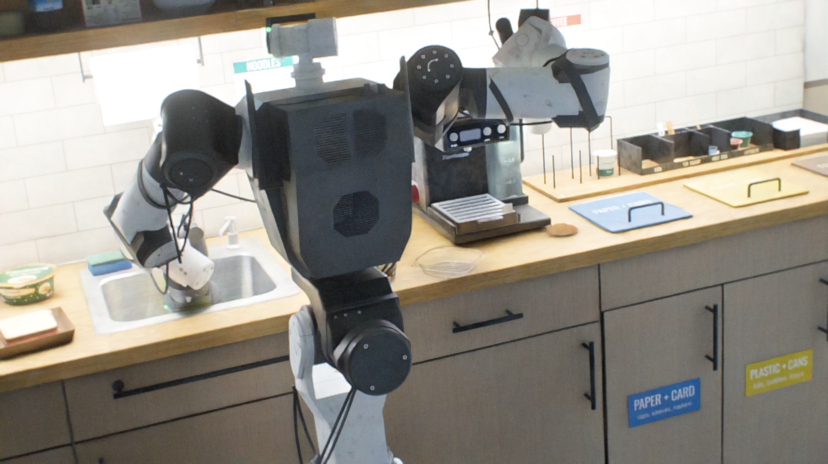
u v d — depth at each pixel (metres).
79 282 2.674
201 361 2.380
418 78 1.972
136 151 2.790
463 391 2.619
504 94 2.021
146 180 1.952
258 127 1.886
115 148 2.770
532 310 2.626
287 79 2.871
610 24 3.144
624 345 2.740
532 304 2.621
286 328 2.400
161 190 1.953
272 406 2.463
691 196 2.912
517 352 2.641
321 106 1.800
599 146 3.232
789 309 2.886
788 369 2.935
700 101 3.309
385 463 2.152
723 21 3.265
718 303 2.804
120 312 2.702
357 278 1.996
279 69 2.857
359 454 2.133
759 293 2.840
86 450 2.345
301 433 2.504
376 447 2.143
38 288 2.557
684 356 2.811
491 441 2.681
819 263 2.881
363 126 1.830
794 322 2.903
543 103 2.028
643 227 2.720
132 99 2.599
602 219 2.771
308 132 1.800
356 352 1.884
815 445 3.039
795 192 2.847
